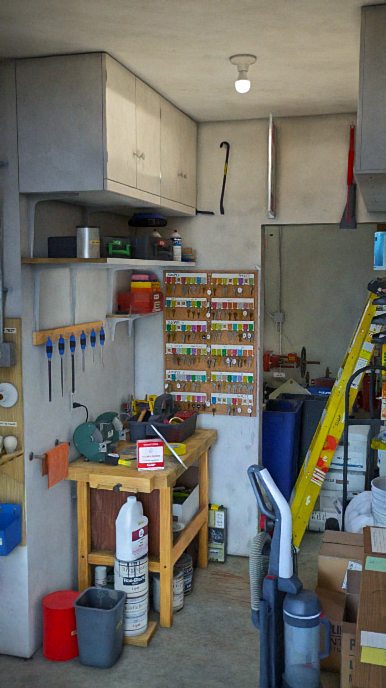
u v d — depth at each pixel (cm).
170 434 393.9
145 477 334.9
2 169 304.1
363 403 711.3
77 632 321.5
